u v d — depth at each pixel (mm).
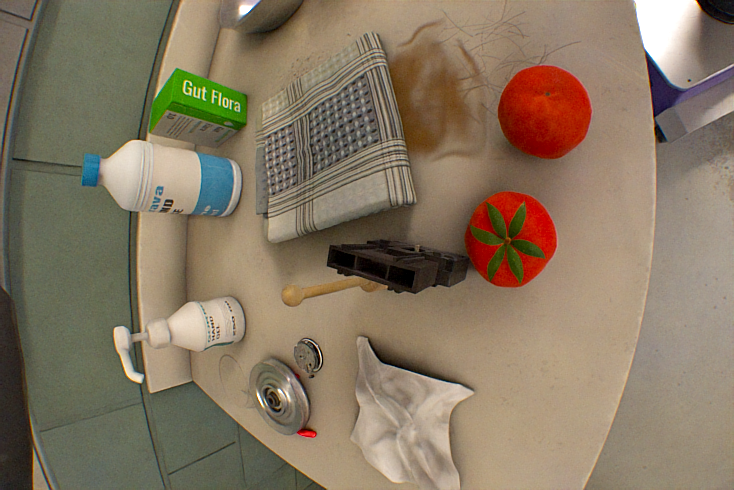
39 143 244
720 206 556
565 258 164
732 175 526
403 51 226
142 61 345
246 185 348
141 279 387
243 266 352
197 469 483
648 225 133
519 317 180
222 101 318
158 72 375
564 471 152
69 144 280
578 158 157
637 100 131
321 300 277
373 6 242
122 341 228
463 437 198
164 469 420
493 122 188
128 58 324
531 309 176
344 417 264
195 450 484
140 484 369
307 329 289
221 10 316
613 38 134
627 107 135
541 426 166
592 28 141
